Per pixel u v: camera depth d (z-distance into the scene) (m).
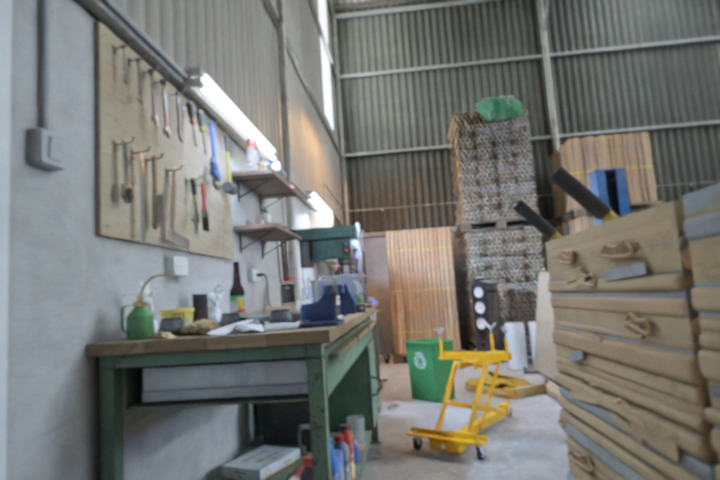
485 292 6.118
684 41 7.846
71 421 1.322
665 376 0.489
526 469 2.522
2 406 1.099
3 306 1.123
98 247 1.498
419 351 4.298
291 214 3.872
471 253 6.878
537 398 4.069
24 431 1.161
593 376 0.657
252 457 2.235
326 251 4.170
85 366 1.396
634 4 8.040
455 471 2.560
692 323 0.441
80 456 1.347
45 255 1.273
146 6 1.968
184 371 1.461
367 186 8.113
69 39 1.435
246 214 2.973
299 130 4.893
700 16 7.917
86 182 1.464
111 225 1.539
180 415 1.941
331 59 7.660
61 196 1.350
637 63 7.929
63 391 1.301
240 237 2.811
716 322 0.393
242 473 2.098
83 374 1.385
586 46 8.033
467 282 7.223
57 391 1.279
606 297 0.608
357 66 8.366
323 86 6.936
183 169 2.092
